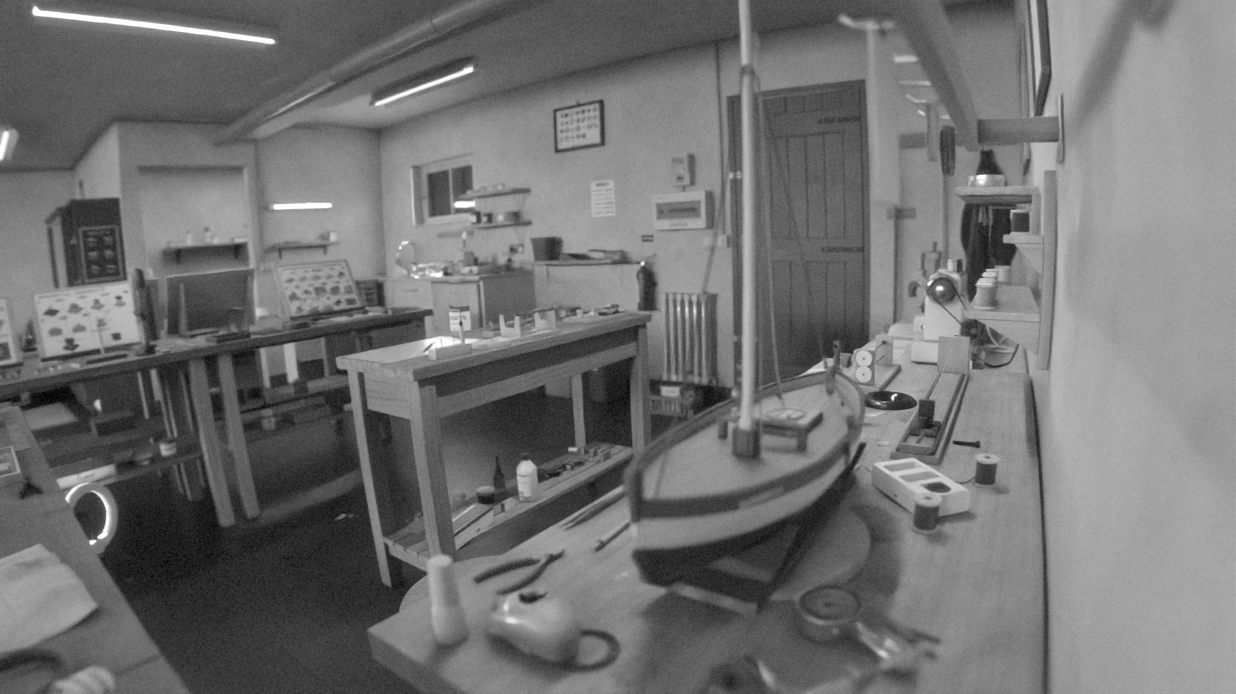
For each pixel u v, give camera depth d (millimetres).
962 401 1065
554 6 2612
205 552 2120
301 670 1484
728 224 3895
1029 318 773
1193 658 127
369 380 1801
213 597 1811
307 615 1752
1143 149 236
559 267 4749
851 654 422
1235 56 121
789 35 3425
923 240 3229
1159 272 212
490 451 3332
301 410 2859
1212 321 148
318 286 3145
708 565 504
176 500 2611
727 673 398
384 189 5888
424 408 1645
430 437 1668
